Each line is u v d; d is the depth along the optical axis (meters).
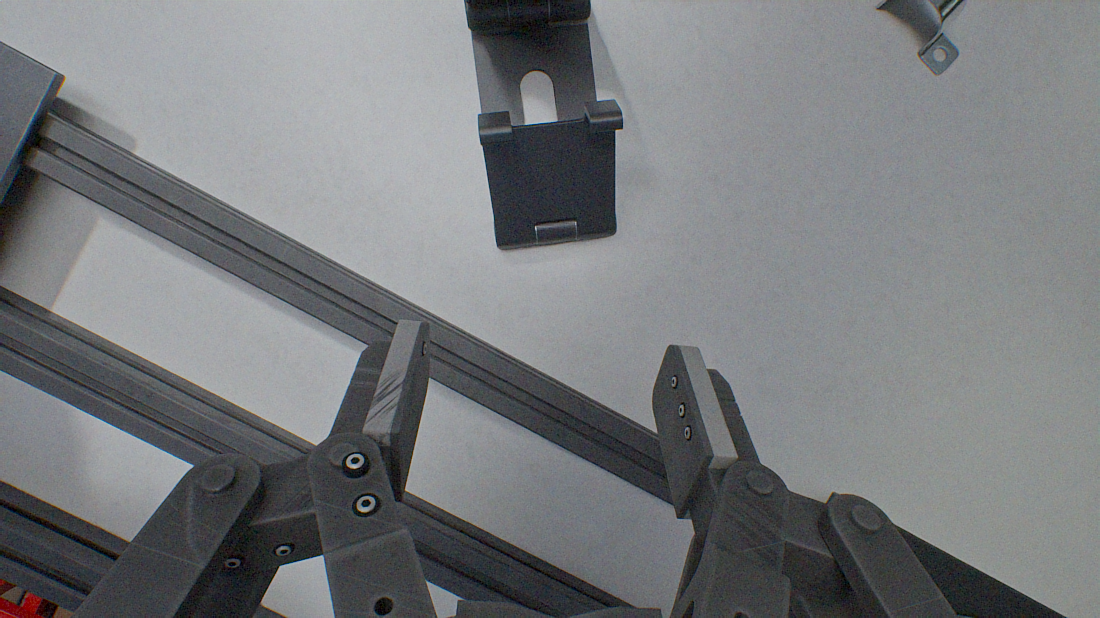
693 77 0.339
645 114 0.339
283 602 0.345
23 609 0.994
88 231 0.326
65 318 0.326
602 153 0.295
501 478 0.347
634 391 0.348
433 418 0.343
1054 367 0.362
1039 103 0.351
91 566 0.308
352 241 0.334
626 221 0.342
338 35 0.326
